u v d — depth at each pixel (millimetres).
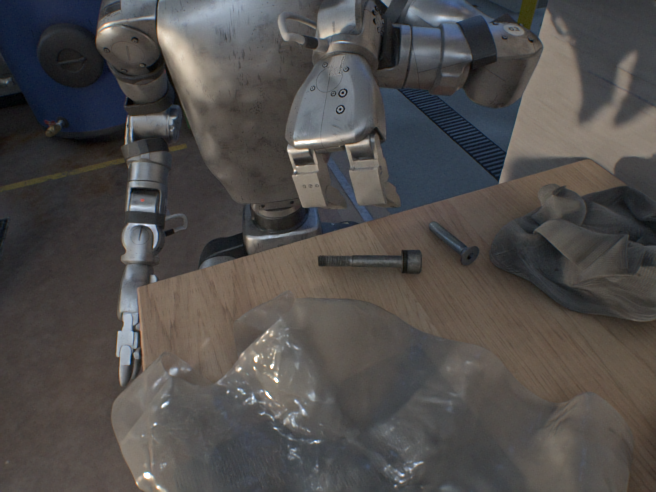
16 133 2601
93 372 1435
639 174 537
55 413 1341
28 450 1265
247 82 514
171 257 1790
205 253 791
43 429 1307
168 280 484
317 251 503
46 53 1926
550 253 450
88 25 1999
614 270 381
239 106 534
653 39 477
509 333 412
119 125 2328
